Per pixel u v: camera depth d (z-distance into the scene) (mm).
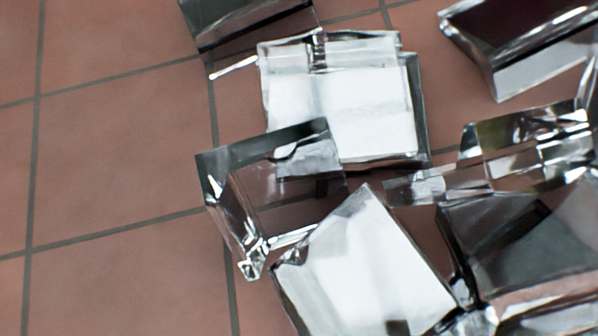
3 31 776
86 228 629
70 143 680
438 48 655
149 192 636
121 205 634
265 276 575
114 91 703
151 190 636
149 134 668
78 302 594
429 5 683
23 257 626
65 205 646
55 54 744
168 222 617
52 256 621
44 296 603
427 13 678
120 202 636
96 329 579
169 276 591
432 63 648
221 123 659
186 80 693
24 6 790
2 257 630
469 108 617
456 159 595
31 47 755
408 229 572
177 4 747
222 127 656
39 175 668
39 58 745
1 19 786
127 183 645
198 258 594
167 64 708
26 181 668
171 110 678
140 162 654
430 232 567
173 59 709
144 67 711
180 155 650
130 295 589
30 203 654
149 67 710
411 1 689
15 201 658
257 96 667
